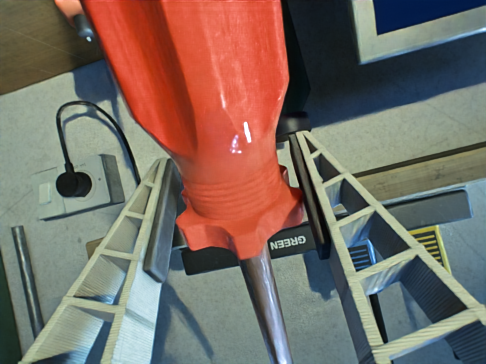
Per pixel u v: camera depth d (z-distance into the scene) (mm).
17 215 509
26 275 482
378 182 220
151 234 52
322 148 59
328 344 416
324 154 58
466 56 388
